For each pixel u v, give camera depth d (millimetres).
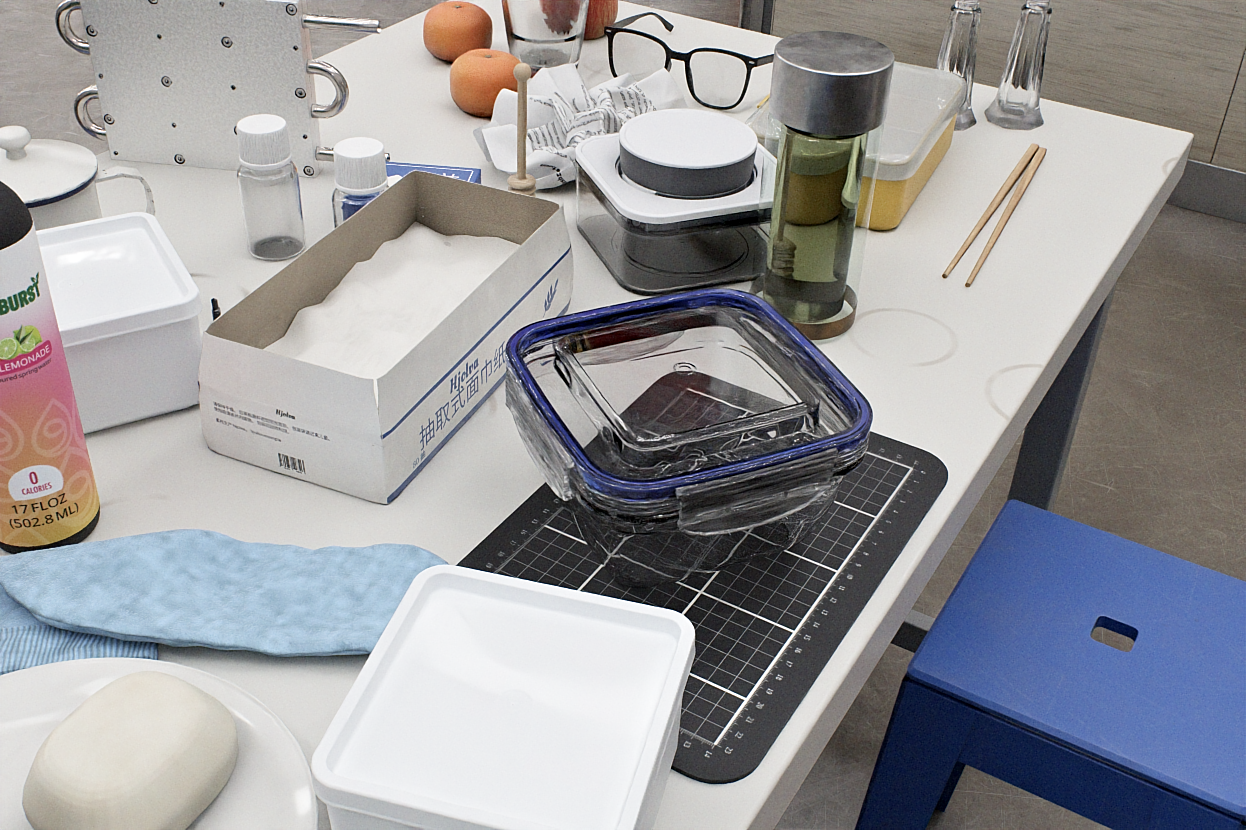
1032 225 990
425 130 1091
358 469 696
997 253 953
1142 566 1127
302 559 658
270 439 710
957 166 1069
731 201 873
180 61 975
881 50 776
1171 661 1038
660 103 1094
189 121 1001
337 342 776
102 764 503
